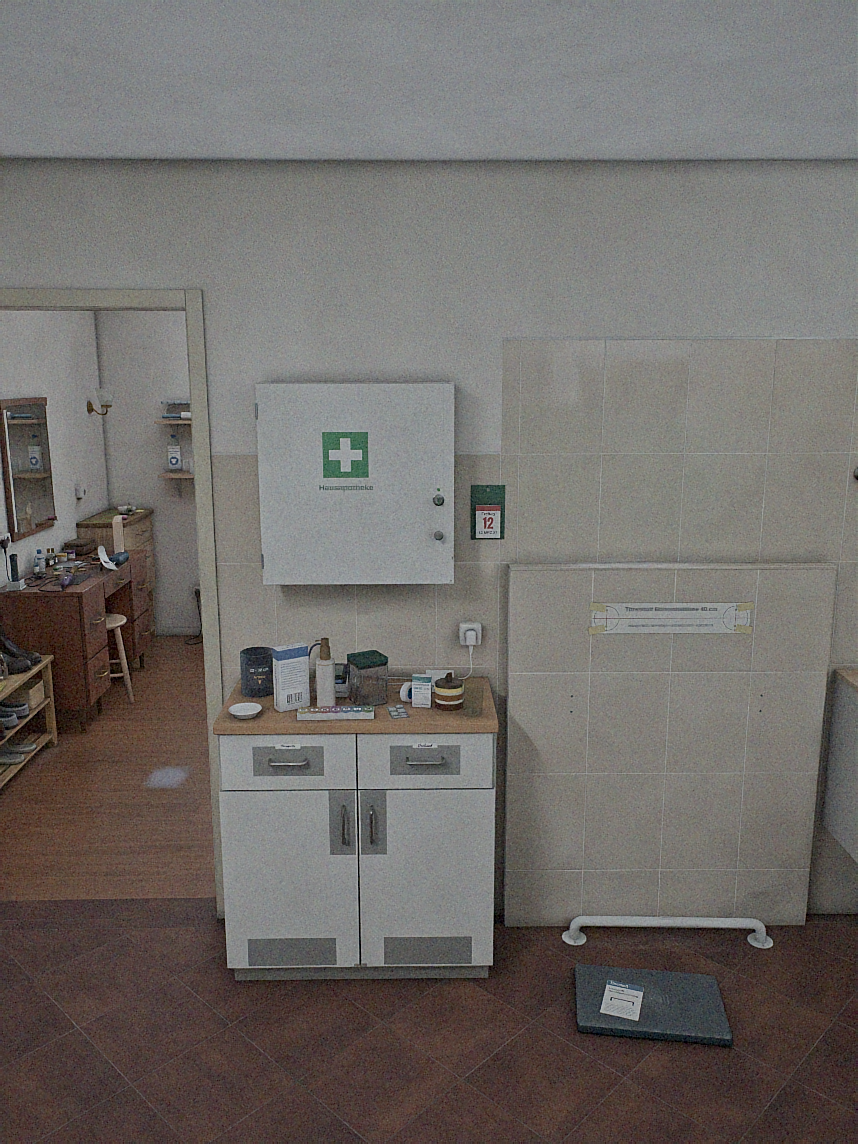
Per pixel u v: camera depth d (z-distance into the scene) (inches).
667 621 112.15
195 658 232.67
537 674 113.40
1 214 104.20
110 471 243.61
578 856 118.55
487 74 73.63
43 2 59.69
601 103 81.68
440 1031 101.54
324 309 106.77
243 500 111.21
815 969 112.17
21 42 66.92
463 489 111.31
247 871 104.57
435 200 104.48
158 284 105.96
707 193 104.75
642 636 112.57
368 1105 91.48
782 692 114.31
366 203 104.45
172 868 134.67
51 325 207.69
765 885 119.74
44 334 203.77
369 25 63.27
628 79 75.05
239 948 106.56
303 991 108.06
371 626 114.70
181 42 66.64
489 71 72.90
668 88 77.49
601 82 75.78
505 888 119.35
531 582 110.98
